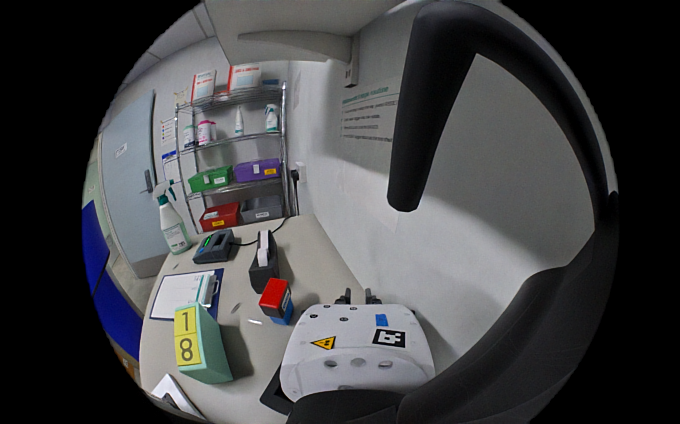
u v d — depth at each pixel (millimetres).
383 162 207
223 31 60
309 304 298
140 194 668
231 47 114
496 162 85
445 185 134
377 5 68
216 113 925
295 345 79
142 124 399
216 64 636
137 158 512
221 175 976
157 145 688
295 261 404
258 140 1247
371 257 286
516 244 80
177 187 1008
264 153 1331
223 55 611
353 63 189
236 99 954
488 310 100
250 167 1061
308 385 55
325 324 106
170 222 305
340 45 168
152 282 887
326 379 55
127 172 454
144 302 621
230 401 93
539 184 57
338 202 383
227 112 976
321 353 60
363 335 89
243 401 104
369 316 119
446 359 141
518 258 78
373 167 229
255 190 1451
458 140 109
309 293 322
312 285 342
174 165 899
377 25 119
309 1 57
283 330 240
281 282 247
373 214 255
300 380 55
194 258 323
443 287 151
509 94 53
